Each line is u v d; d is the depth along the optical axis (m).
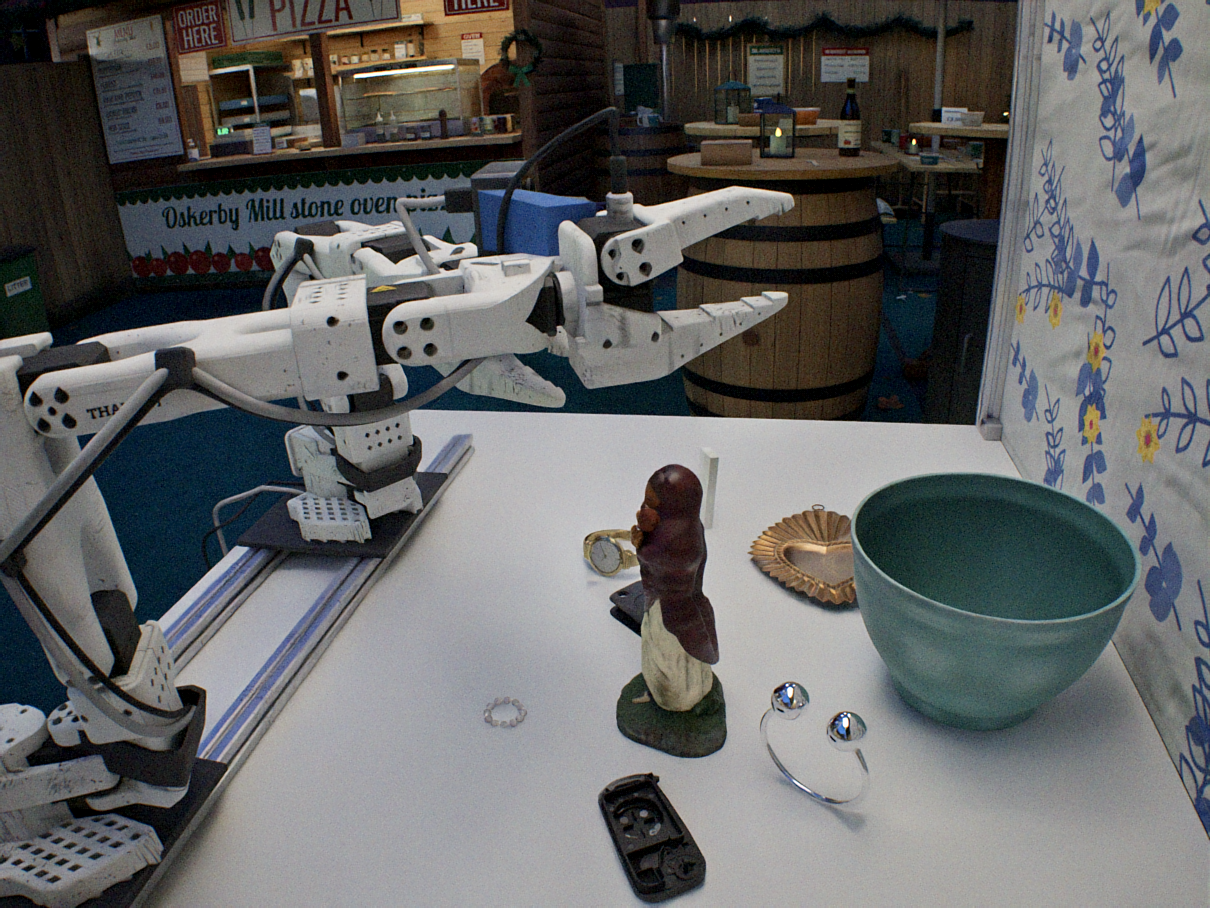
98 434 0.247
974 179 6.521
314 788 0.430
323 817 0.412
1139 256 0.481
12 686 1.785
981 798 0.401
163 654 0.357
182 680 0.515
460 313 0.296
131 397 0.254
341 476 0.631
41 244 4.916
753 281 2.387
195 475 2.852
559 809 0.415
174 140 5.296
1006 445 0.775
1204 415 0.400
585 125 0.317
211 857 0.385
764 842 0.389
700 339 0.348
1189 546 0.411
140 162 5.419
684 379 2.798
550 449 0.825
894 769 0.426
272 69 7.424
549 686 0.504
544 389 0.396
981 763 0.423
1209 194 0.389
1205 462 0.398
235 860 0.384
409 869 0.382
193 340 0.289
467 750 0.456
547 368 3.710
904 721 0.458
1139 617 0.468
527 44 4.689
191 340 0.303
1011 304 0.752
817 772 0.428
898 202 6.977
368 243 0.472
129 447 3.125
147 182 5.482
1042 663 0.382
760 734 0.425
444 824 0.407
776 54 6.838
